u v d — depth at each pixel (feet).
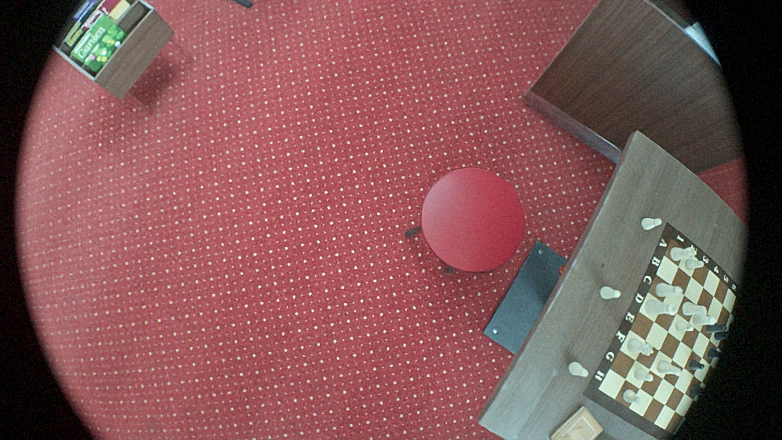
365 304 4.503
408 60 5.140
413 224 4.688
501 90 5.040
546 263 4.537
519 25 5.254
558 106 4.593
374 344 4.411
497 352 4.375
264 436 4.198
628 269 2.241
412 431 4.204
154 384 4.312
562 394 2.100
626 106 3.786
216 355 4.391
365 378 4.334
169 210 4.754
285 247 4.647
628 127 4.052
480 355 4.371
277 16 5.318
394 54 5.161
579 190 4.755
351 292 4.532
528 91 4.714
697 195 2.332
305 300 4.518
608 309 2.195
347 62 5.143
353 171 4.832
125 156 4.915
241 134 4.949
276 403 4.279
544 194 4.749
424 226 3.190
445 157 4.857
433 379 4.324
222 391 4.304
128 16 3.842
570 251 4.601
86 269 4.603
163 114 5.031
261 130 4.956
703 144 3.390
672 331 2.153
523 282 4.496
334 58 5.158
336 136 4.928
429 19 5.275
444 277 4.557
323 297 4.524
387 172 4.825
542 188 4.764
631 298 2.205
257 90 5.075
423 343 4.407
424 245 4.636
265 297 4.529
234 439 4.187
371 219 4.706
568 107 4.480
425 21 5.268
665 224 2.295
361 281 4.557
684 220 2.298
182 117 5.015
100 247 4.663
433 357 4.374
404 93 5.040
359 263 4.600
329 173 4.829
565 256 4.590
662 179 2.356
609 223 2.301
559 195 4.744
